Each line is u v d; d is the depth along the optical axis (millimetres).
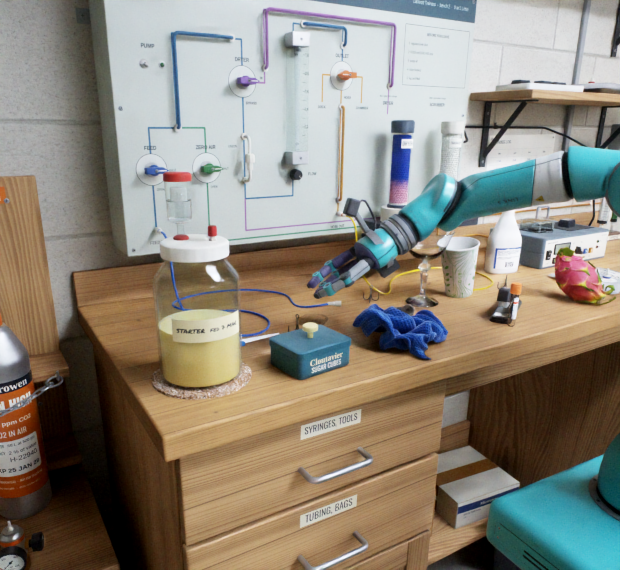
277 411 682
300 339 774
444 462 1628
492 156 1506
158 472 748
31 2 878
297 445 739
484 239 1563
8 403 870
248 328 937
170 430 622
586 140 1700
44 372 942
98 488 1179
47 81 921
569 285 1072
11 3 865
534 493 796
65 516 946
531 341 919
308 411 708
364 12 1065
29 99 914
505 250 1272
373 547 885
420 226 803
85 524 928
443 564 1575
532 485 816
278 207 1088
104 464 1170
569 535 714
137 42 874
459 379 909
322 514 801
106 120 936
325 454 771
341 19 1044
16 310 977
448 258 1070
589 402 1394
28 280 973
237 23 947
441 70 1200
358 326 855
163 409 668
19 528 820
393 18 1102
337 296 1117
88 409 1118
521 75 1480
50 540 891
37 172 951
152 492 806
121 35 860
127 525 1069
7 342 862
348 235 1332
